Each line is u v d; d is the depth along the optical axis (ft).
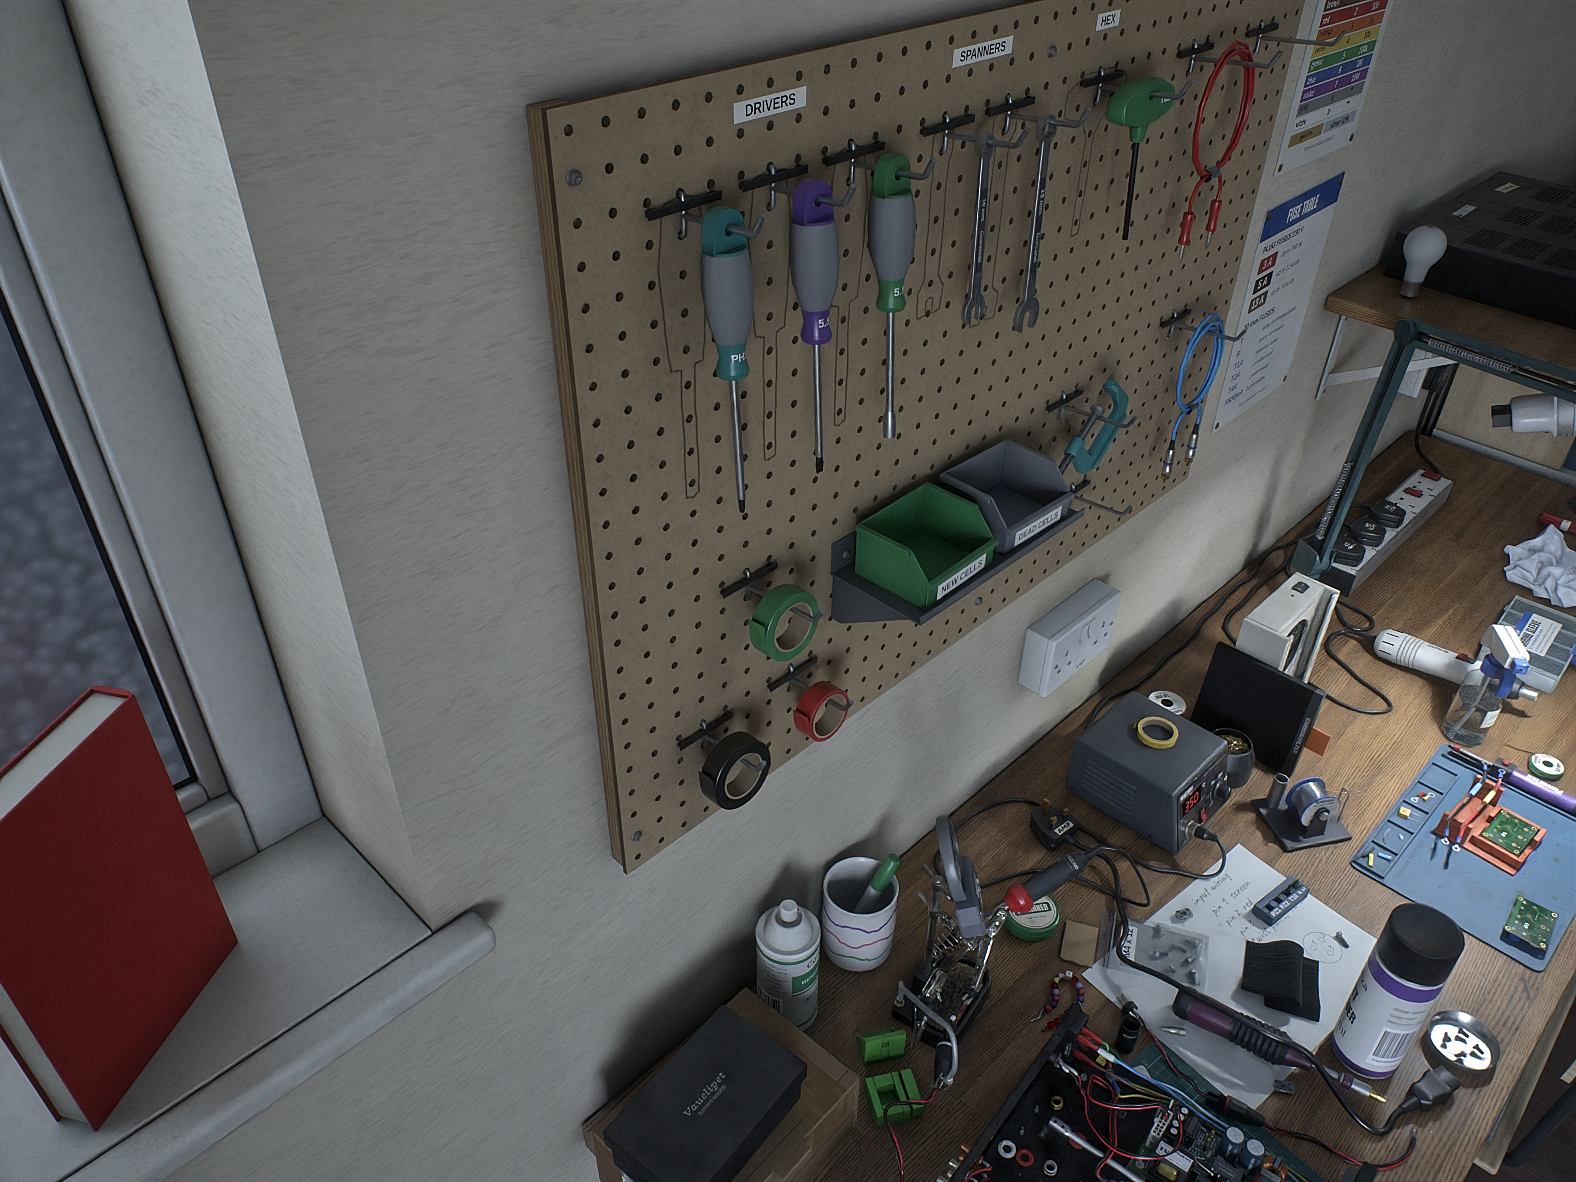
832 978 4.232
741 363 2.429
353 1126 2.980
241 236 1.879
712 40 2.334
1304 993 4.195
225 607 2.690
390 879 2.962
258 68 1.760
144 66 1.867
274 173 1.841
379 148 1.944
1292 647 5.269
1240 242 4.344
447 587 2.448
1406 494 6.679
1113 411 3.887
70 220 2.135
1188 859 4.698
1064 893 4.553
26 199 2.072
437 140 2.011
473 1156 3.432
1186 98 3.611
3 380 2.257
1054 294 3.549
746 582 3.026
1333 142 4.738
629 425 2.518
